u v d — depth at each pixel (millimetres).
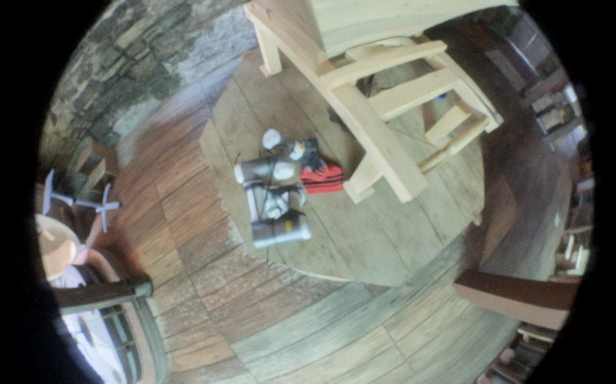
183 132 1713
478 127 552
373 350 1285
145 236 1489
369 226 908
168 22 1038
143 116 1738
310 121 1028
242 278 1428
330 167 926
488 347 1195
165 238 1489
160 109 1802
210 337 1309
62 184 1210
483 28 2358
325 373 1243
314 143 610
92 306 656
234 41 1718
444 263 1430
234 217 921
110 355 706
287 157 557
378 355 1276
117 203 1484
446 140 977
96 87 961
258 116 1039
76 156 1247
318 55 546
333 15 300
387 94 562
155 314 1325
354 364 1259
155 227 1509
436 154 533
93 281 975
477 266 1413
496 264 1400
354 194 914
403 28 520
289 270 1445
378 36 544
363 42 564
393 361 1253
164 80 1589
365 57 557
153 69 1374
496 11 1932
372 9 317
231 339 1309
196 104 1786
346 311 1370
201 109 1768
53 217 792
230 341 1304
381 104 553
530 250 1404
